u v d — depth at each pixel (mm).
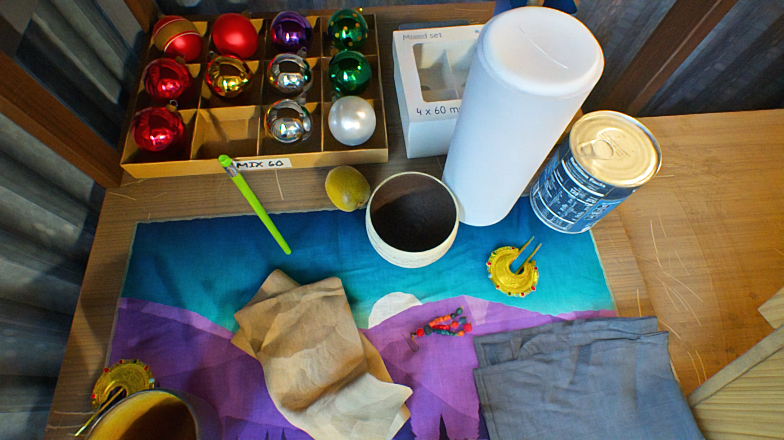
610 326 390
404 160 489
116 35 619
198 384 376
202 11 652
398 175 380
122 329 396
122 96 626
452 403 372
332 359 368
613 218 460
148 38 571
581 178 363
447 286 420
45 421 459
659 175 580
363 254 434
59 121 381
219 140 492
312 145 491
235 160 454
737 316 493
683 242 535
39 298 463
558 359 386
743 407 343
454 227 357
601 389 375
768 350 317
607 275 430
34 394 430
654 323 376
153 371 380
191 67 519
